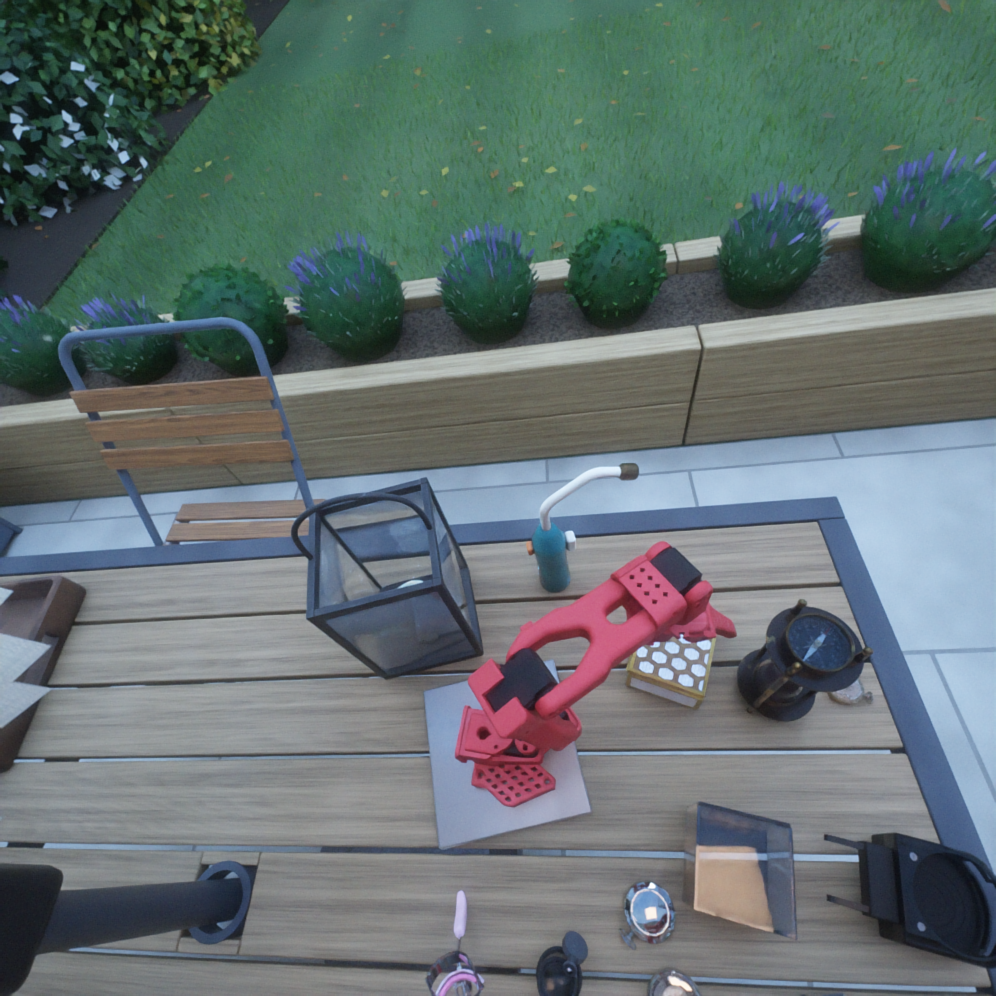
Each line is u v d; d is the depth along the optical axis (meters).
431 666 0.637
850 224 1.536
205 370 1.717
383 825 0.558
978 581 1.315
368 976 0.491
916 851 0.439
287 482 1.872
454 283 1.421
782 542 0.665
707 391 1.485
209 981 0.508
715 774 0.537
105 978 0.522
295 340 1.732
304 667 0.672
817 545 0.656
